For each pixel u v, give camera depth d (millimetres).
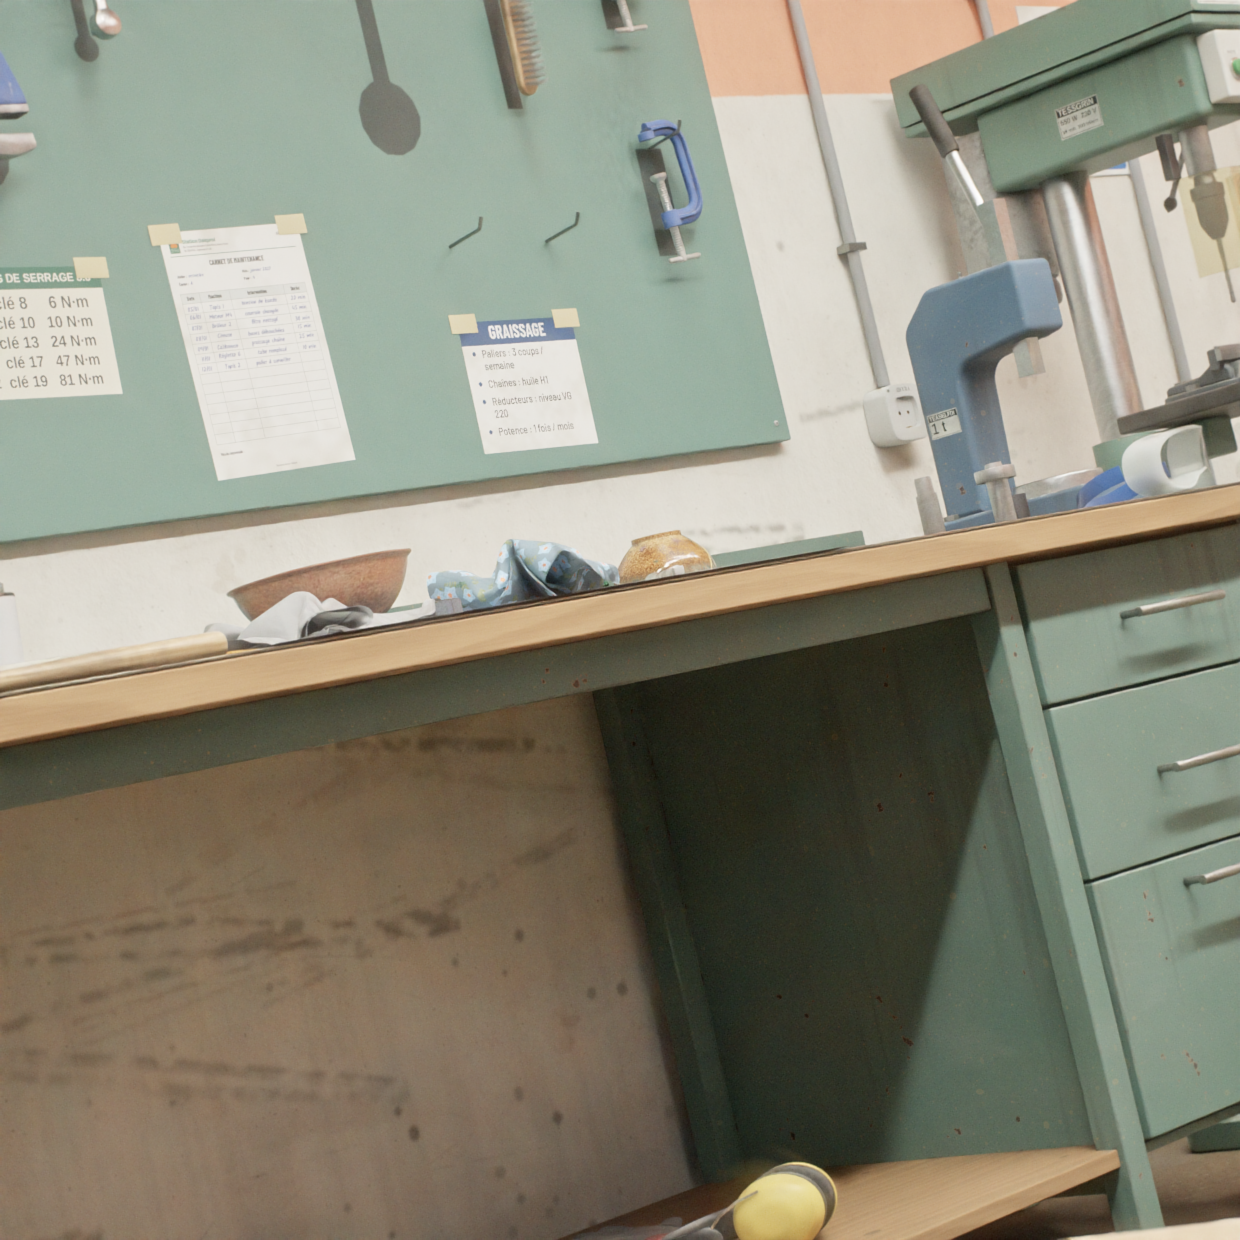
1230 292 4291
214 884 3491
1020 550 3386
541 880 3828
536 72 4010
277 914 3543
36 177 3486
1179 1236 1505
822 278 4417
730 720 3778
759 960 3794
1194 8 4177
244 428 3618
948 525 3968
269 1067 3494
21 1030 3284
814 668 3670
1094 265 4427
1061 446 4723
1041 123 4399
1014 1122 3541
